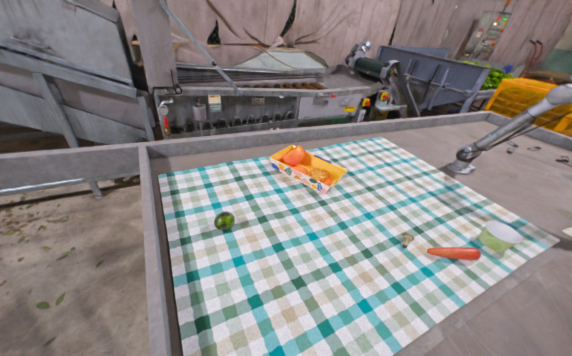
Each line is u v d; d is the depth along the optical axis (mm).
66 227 1564
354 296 616
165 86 1562
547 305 657
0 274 1286
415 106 2948
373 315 581
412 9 3817
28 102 1366
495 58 5685
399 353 524
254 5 2818
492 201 1030
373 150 1306
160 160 1037
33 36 1232
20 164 862
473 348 549
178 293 578
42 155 872
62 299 1210
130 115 1651
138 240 1535
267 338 518
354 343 526
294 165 1099
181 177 947
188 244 693
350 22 3485
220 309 558
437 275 692
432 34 4248
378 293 629
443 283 672
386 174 1116
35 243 1452
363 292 627
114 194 1855
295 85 2843
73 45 1312
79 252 1428
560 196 1114
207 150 1119
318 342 522
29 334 1084
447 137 1578
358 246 752
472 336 570
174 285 593
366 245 757
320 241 754
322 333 537
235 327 530
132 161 1009
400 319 580
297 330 537
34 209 1662
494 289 678
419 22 4031
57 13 1223
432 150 1391
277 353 498
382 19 3679
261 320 547
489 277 705
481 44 4373
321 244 744
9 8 1145
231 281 617
